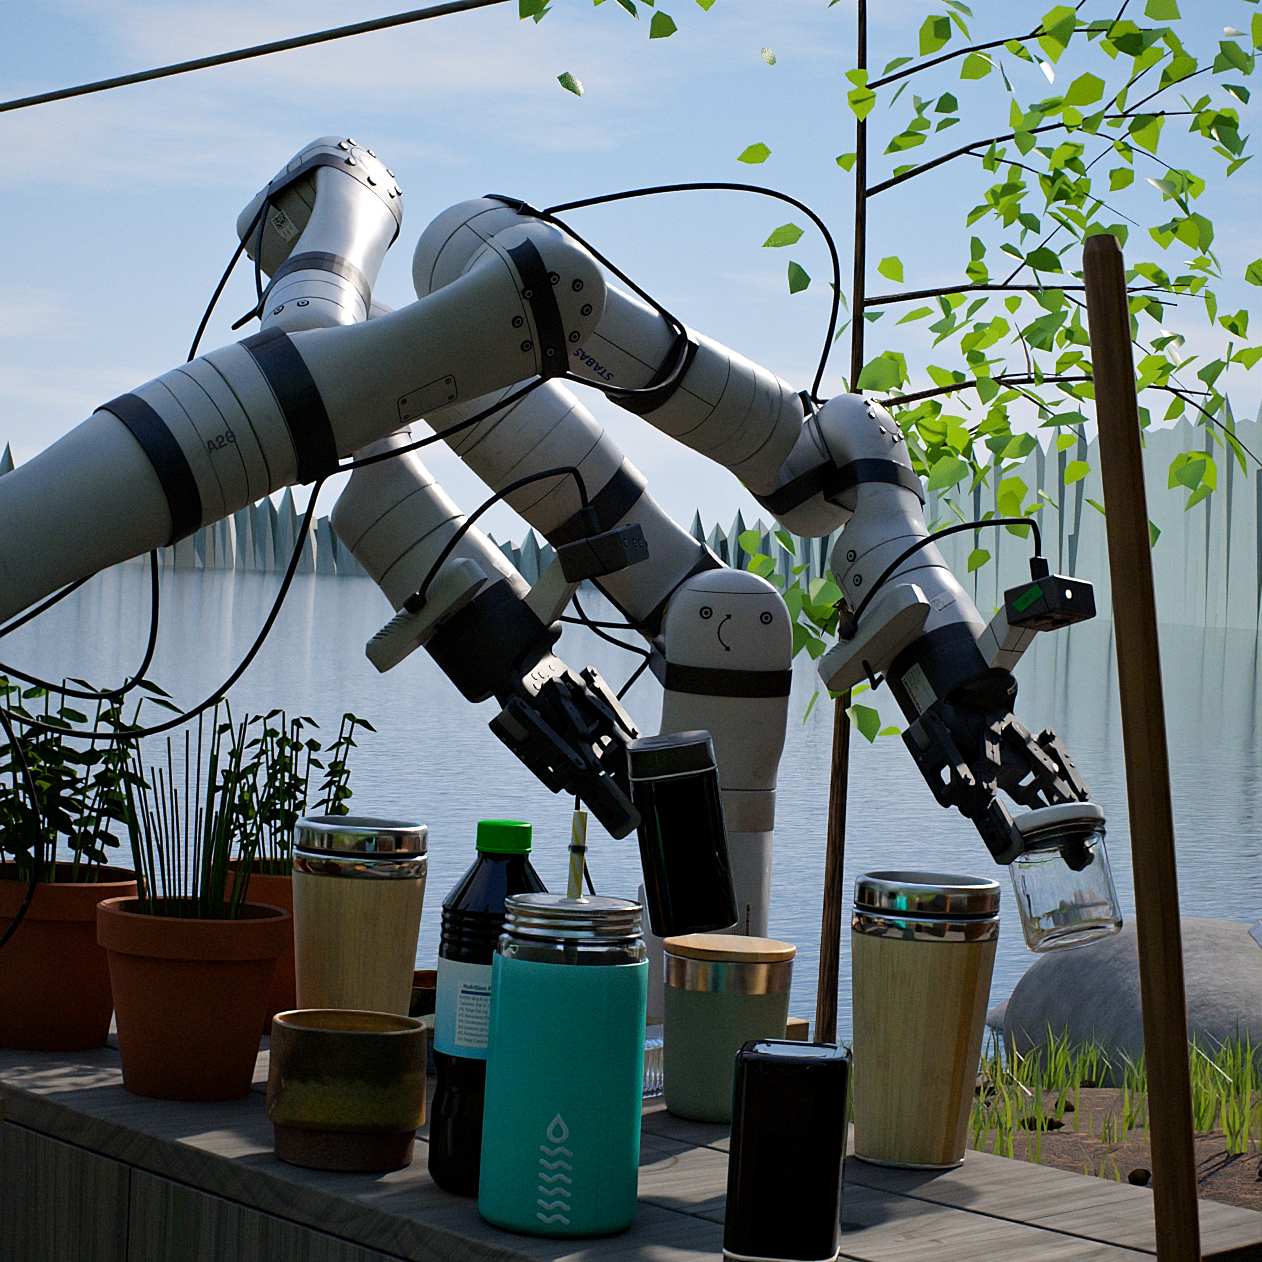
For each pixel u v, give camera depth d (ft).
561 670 5.966
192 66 5.512
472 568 5.678
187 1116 5.636
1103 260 5.084
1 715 5.413
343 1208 5.011
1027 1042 35.032
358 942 6.031
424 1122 5.319
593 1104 4.776
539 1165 4.770
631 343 6.047
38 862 5.527
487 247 5.650
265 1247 5.164
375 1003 6.057
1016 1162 5.640
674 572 7.087
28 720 5.498
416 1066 5.268
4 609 5.301
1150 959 4.839
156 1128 5.493
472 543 5.857
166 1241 5.394
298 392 5.475
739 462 6.253
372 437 5.625
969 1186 5.387
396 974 6.081
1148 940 4.847
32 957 6.204
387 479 5.853
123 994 5.805
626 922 4.823
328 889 6.029
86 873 6.396
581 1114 4.770
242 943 5.756
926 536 6.296
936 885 5.485
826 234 6.074
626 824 5.770
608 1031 4.786
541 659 5.922
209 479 5.430
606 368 6.064
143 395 5.452
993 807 5.886
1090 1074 32.325
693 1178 5.344
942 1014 5.492
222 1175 5.275
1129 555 4.975
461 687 5.866
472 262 5.653
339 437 5.556
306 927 6.070
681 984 5.912
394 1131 5.222
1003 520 6.015
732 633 6.856
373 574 5.902
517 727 5.695
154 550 5.623
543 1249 4.700
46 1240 5.704
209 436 5.415
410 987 6.143
